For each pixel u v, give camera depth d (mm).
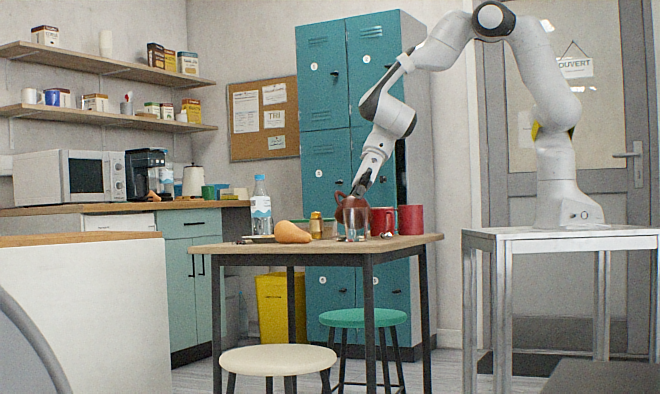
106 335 2327
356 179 2200
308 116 3896
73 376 2282
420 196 3812
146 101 4540
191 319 3924
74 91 4006
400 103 2147
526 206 3811
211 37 4786
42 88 3804
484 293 3962
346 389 3285
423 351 2343
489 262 3931
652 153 3412
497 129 3844
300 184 4533
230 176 4809
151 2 4566
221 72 4770
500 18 1925
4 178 3601
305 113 3904
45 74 3820
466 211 3980
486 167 3890
